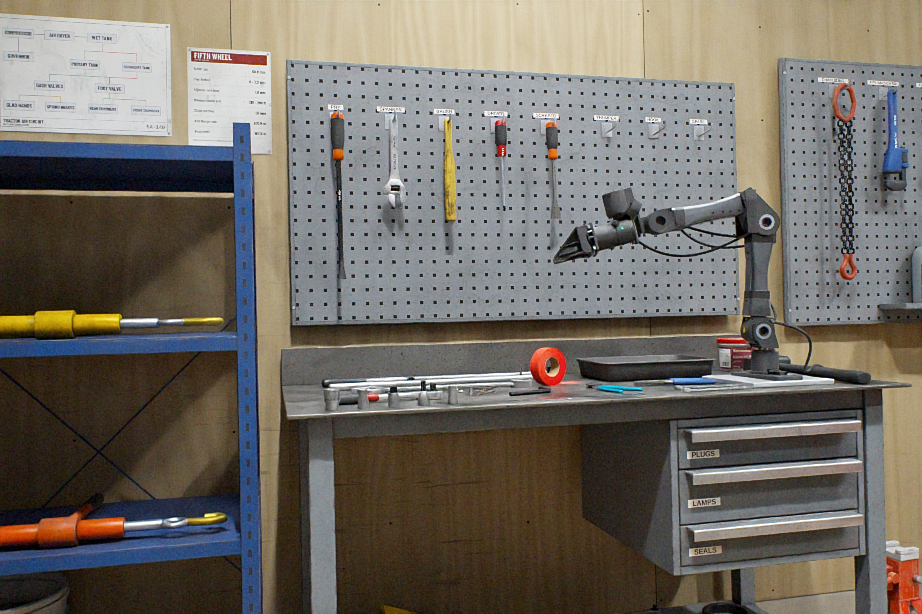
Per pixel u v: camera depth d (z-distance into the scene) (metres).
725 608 2.292
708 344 2.406
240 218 1.652
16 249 1.986
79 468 2.016
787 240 2.466
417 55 2.234
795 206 2.474
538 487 2.307
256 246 2.125
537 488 2.306
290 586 2.137
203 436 2.088
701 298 2.393
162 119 2.069
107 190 1.999
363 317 2.151
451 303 2.209
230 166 1.863
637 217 1.915
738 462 1.765
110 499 2.032
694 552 1.737
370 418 1.575
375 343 2.198
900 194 2.567
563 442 2.327
